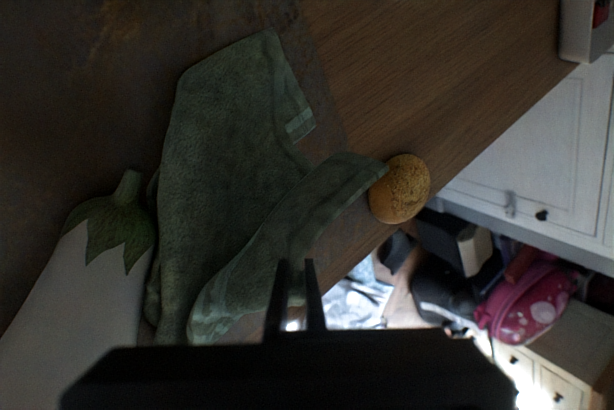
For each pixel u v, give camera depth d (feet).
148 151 0.794
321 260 1.204
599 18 1.689
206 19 0.778
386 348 0.306
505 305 5.057
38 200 0.708
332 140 1.074
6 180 0.670
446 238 5.230
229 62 0.735
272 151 0.874
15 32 0.615
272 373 0.270
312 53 0.948
